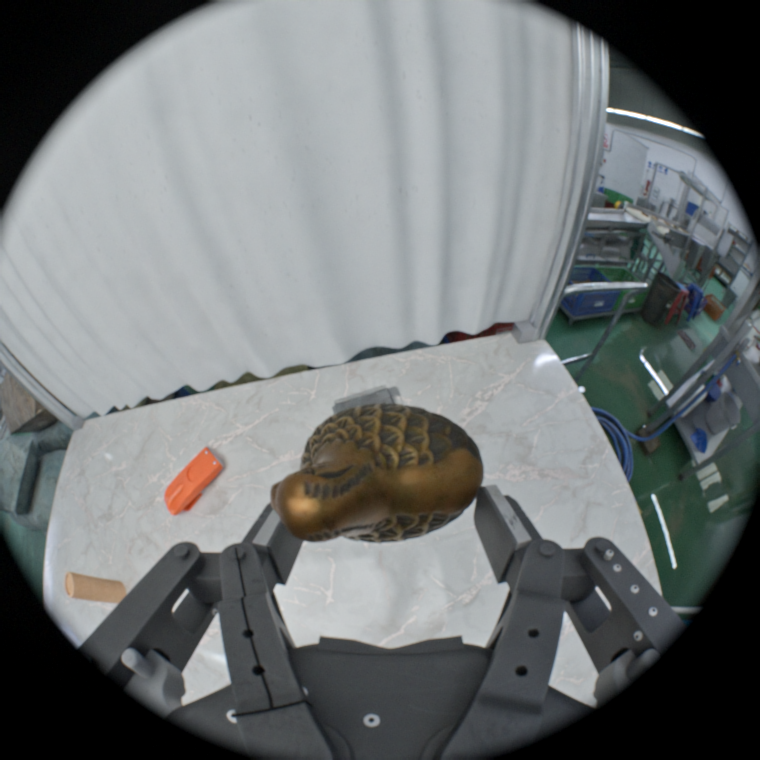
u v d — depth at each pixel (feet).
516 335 1.663
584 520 0.874
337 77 0.556
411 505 0.275
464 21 0.315
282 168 0.796
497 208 1.062
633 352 4.740
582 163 0.692
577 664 0.381
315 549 1.009
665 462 2.837
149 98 0.345
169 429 1.523
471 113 0.711
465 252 1.330
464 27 0.343
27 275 0.546
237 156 0.710
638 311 5.756
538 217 1.142
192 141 0.608
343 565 0.953
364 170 0.899
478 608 0.742
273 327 1.487
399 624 0.748
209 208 0.873
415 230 1.172
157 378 1.611
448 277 1.427
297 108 0.634
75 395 1.499
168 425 1.548
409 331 1.698
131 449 1.423
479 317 1.656
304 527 0.200
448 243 1.241
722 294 6.395
